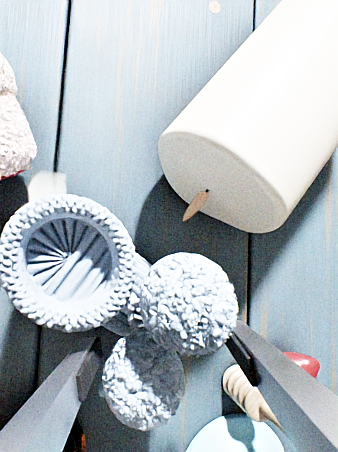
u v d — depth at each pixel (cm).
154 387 10.0
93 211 10.1
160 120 17.7
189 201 16.8
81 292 11.0
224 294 8.7
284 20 12.9
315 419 5.0
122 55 17.5
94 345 11.0
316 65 11.2
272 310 18.4
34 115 16.0
